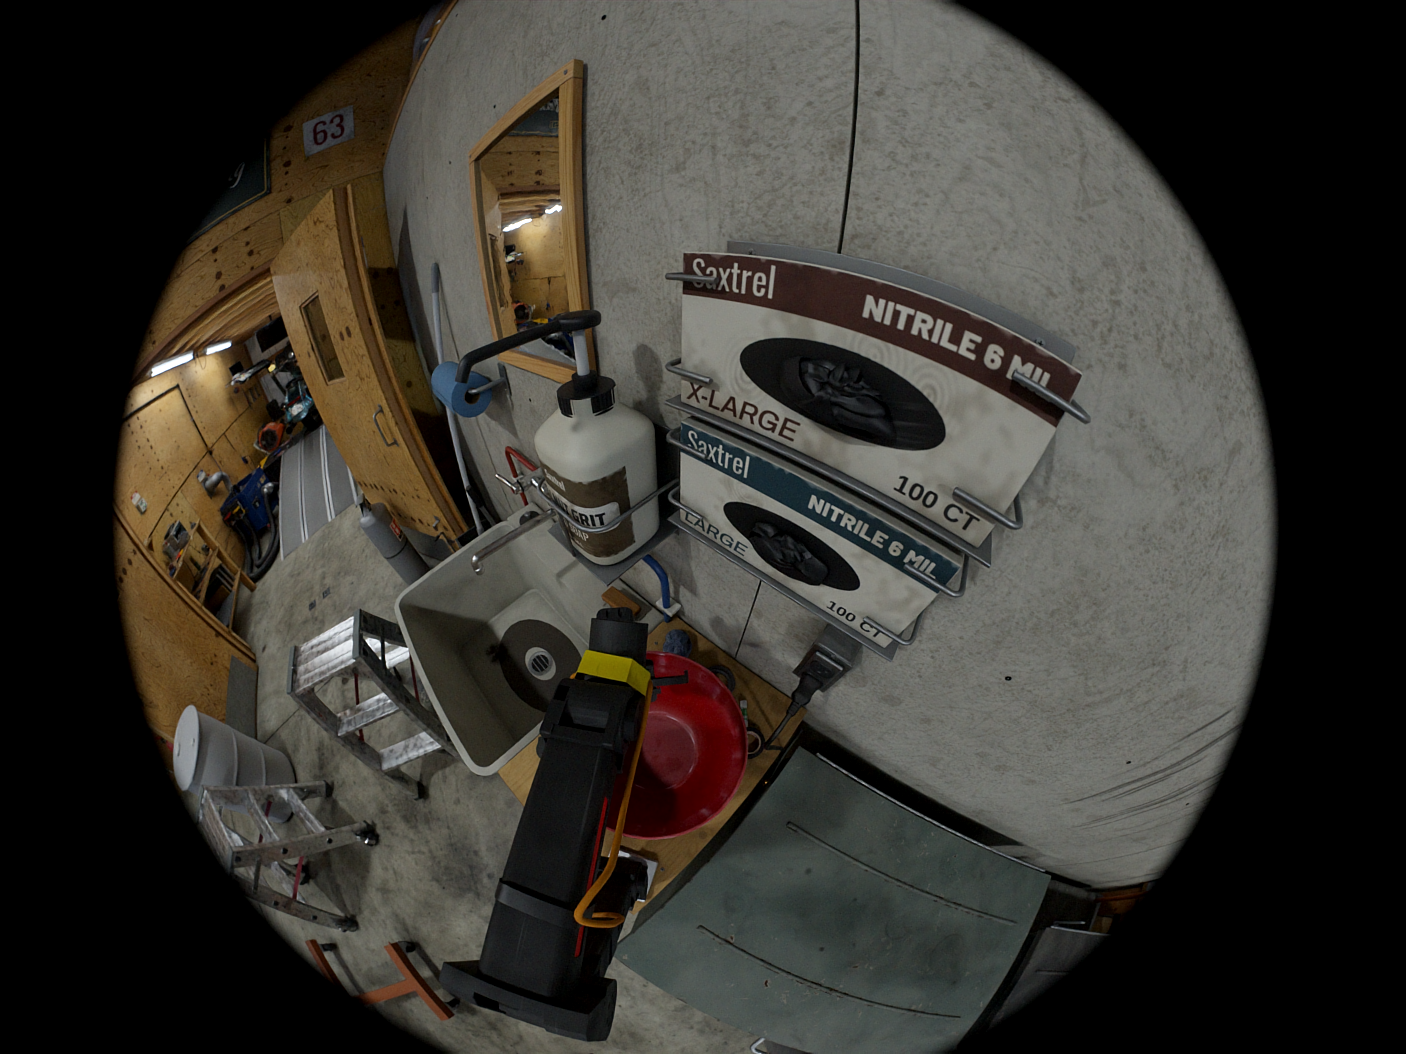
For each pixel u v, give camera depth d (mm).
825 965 205
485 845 816
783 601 444
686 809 393
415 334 1312
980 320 99
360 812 703
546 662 958
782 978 197
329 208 336
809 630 440
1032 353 89
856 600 249
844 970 189
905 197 120
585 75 134
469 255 488
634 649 315
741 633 576
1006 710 257
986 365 108
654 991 437
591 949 116
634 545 452
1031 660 214
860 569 231
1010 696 247
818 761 493
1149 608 101
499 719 806
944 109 58
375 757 749
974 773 339
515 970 54
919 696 353
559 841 137
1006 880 224
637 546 459
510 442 892
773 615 478
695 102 135
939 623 284
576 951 83
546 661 960
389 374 923
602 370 426
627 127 176
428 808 858
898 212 130
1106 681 145
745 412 225
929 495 166
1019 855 325
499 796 990
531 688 891
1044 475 155
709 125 148
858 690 437
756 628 531
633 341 358
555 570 835
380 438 1116
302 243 393
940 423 141
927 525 170
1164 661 86
